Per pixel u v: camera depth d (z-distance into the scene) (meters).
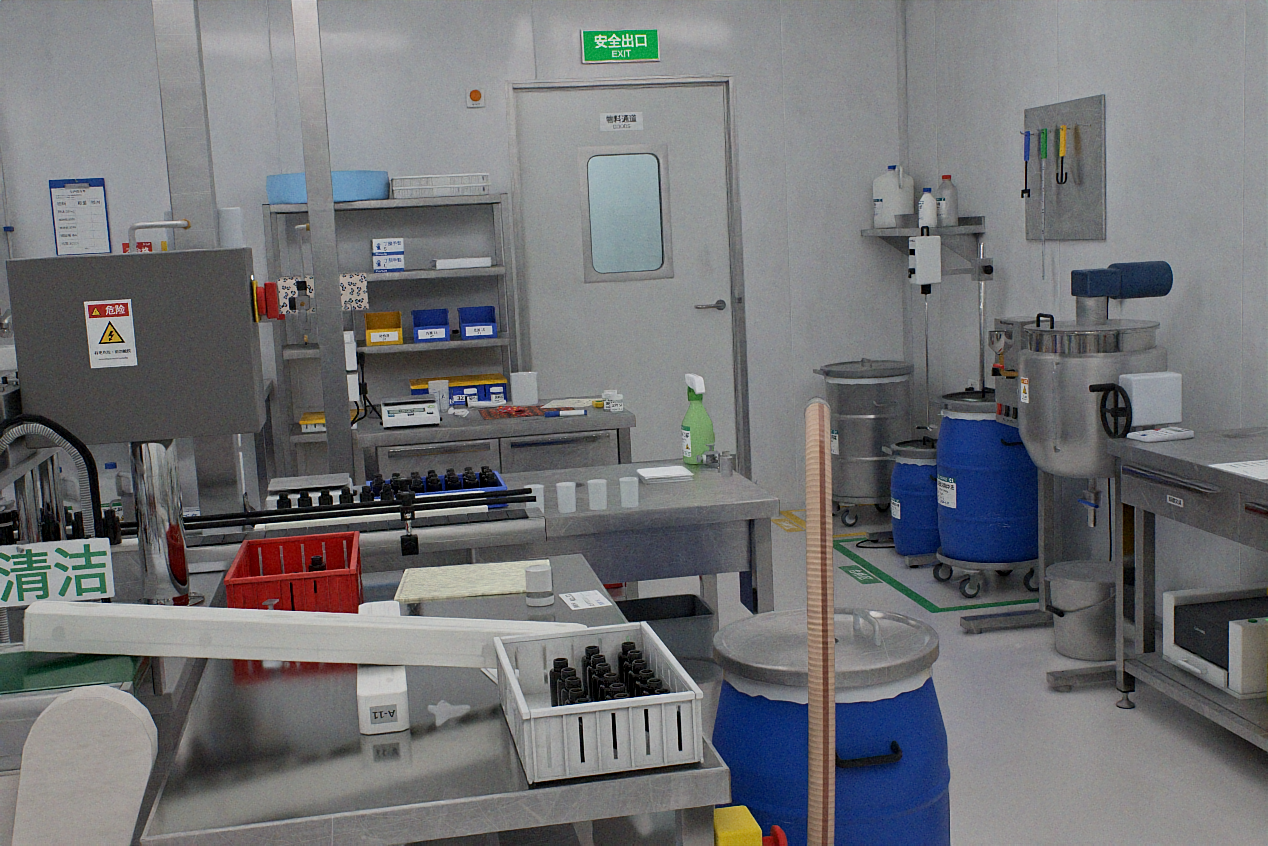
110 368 2.277
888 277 6.868
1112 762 3.601
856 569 5.680
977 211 6.062
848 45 6.688
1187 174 4.506
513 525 2.729
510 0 6.382
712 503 3.048
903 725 2.242
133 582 2.462
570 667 1.741
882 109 6.757
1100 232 5.033
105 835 1.592
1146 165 4.736
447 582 2.456
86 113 6.121
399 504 2.782
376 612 2.105
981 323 5.811
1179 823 3.232
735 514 3.054
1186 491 3.503
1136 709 3.966
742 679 2.289
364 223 6.389
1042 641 4.625
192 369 2.300
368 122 6.337
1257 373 4.226
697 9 6.538
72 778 1.578
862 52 6.704
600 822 3.393
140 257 2.264
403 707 1.741
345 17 6.264
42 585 2.026
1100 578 4.387
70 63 6.085
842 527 6.458
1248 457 3.543
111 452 6.317
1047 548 4.750
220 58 6.191
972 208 6.109
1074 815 3.301
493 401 4.971
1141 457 3.748
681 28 6.536
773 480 6.894
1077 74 5.140
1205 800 3.348
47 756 1.570
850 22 6.675
